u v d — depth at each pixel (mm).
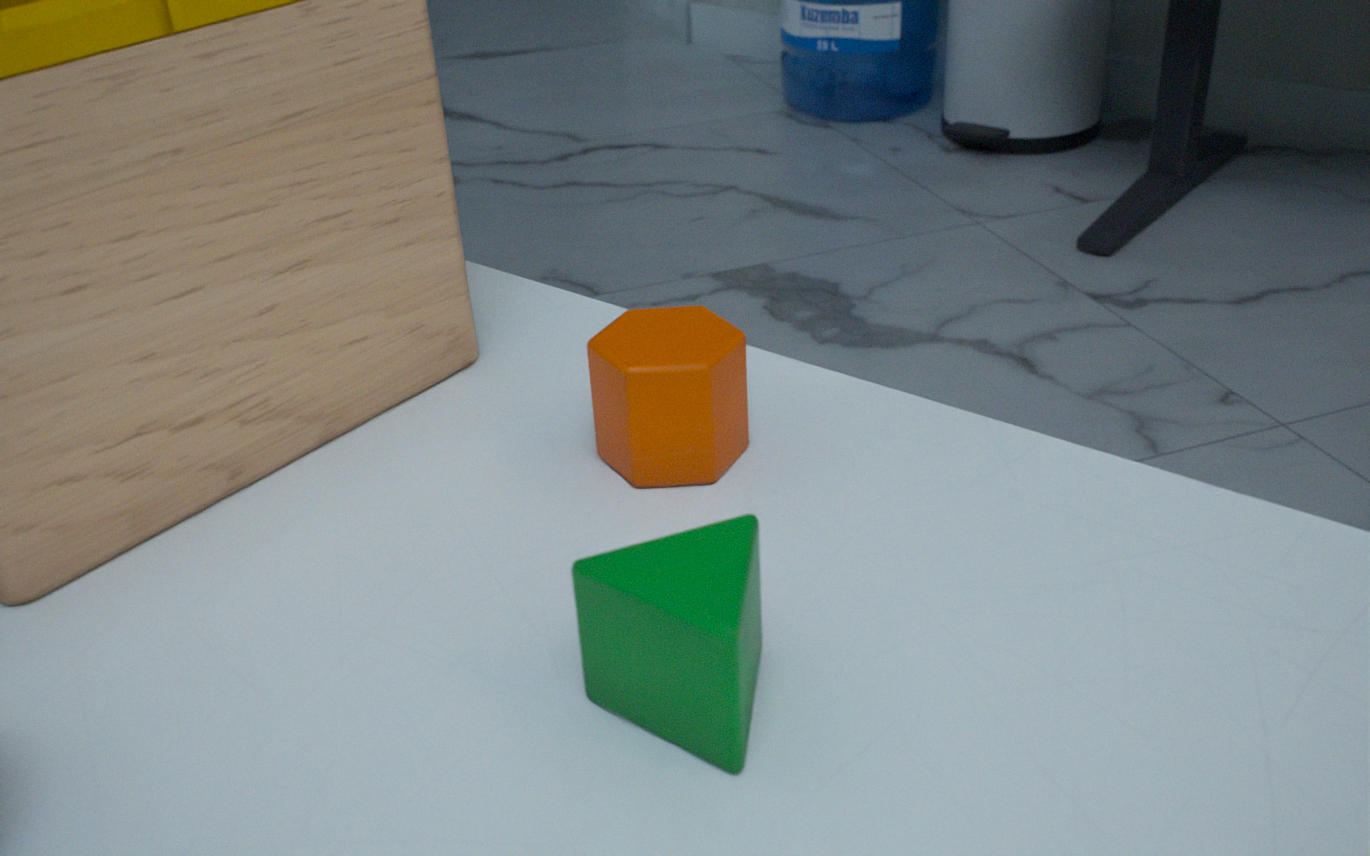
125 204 322
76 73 303
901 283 1674
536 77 2567
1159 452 1306
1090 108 2053
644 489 365
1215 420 1352
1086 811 259
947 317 1585
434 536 351
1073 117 2037
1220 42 2073
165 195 329
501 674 302
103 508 341
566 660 305
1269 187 1889
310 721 292
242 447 370
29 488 323
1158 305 1584
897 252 1758
